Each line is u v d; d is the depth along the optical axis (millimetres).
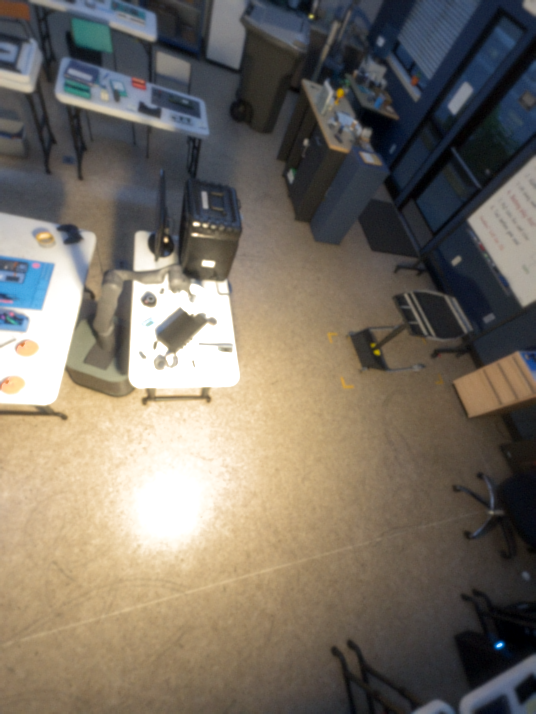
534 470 3091
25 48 2481
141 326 1865
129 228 2971
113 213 2991
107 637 1653
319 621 2002
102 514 1885
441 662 2131
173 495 2057
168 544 1925
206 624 1810
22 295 1712
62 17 4291
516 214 2933
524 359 2774
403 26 4852
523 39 3272
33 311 1694
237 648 1807
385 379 3166
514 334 3367
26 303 1699
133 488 2001
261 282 3215
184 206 1921
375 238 4321
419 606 2251
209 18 4818
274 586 2008
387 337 2962
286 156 4422
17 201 2700
